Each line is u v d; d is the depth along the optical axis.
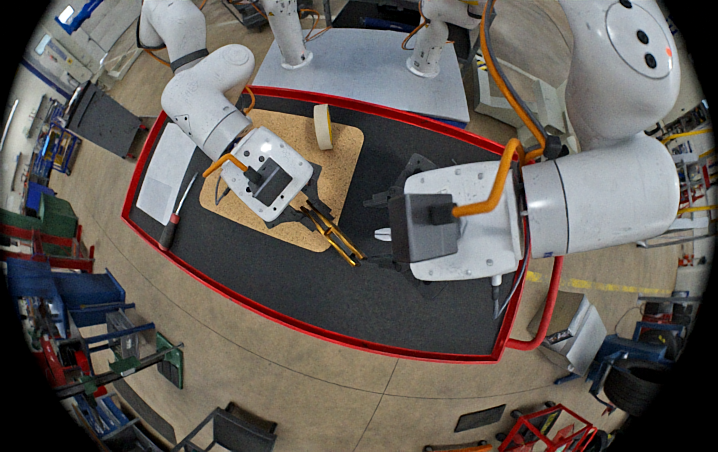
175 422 0.780
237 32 1.853
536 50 1.776
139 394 0.809
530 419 0.660
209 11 2.148
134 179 0.446
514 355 1.023
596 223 0.074
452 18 0.405
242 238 0.419
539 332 0.285
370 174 0.448
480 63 1.496
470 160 0.452
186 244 0.416
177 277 1.212
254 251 0.413
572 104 0.097
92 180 1.468
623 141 0.066
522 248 0.134
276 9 0.419
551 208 0.098
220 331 1.124
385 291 0.391
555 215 0.096
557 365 0.927
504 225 0.131
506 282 0.383
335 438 0.897
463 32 1.035
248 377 1.037
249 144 0.245
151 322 1.090
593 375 0.727
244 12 1.580
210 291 1.196
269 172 0.210
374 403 0.995
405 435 0.892
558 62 1.753
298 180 0.279
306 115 0.486
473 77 1.562
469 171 0.156
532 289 1.146
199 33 0.234
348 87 0.642
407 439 0.877
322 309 0.384
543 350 0.944
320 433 0.911
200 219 0.430
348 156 0.455
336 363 1.086
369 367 1.075
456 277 0.156
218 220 0.429
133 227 0.401
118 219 1.327
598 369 0.579
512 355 1.025
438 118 0.631
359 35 0.713
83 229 1.295
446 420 0.912
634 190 0.052
